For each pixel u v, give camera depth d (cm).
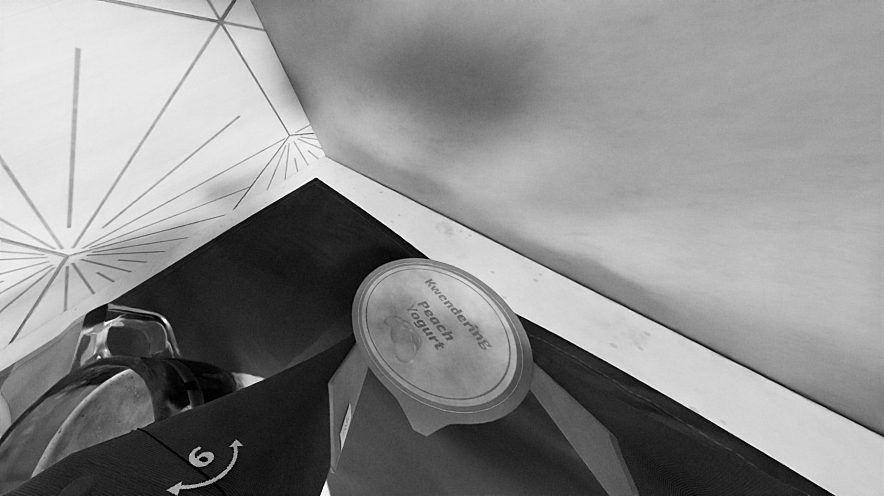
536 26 7.7
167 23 15.8
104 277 23.7
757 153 6.4
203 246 25.3
